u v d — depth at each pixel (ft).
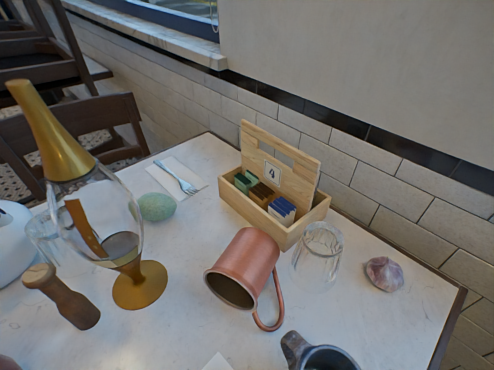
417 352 1.168
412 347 1.182
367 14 1.317
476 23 1.066
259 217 1.566
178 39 2.623
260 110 2.242
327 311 1.292
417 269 1.478
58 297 1.017
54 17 5.438
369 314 1.285
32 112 0.680
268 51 1.877
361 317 1.273
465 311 1.723
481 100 1.160
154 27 3.014
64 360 1.124
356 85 1.529
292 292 1.363
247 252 1.223
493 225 1.362
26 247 1.317
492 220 1.353
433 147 1.385
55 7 2.809
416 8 1.172
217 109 2.713
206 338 1.191
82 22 4.399
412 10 1.185
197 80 2.726
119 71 4.259
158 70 3.253
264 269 1.225
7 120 2.280
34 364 1.116
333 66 1.576
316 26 1.534
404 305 1.322
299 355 0.854
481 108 1.173
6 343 1.175
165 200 1.623
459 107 1.225
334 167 1.948
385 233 1.891
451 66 1.178
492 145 1.207
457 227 1.495
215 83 2.523
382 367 1.122
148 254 1.517
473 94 1.169
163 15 2.960
